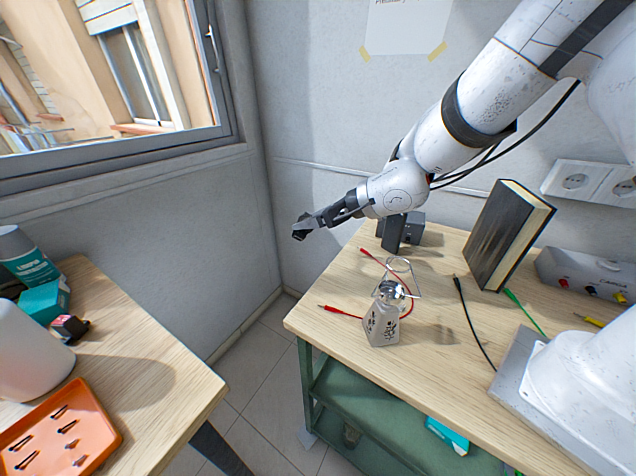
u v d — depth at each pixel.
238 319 1.255
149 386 0.316
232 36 0.760
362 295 0.490
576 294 0.486
